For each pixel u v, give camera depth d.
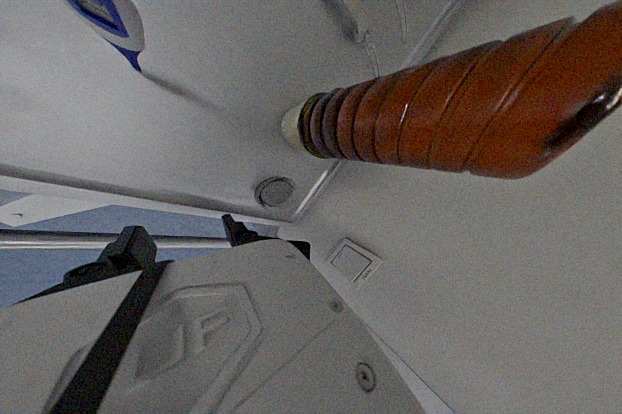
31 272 0.663
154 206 0.127
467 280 0.165
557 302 0.129
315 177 0.238
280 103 0.150
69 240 0.123
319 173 0.238
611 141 0.139
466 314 0.158
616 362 0.108
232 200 0.177
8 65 0.072
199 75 0.109
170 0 0.087
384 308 0.203
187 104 0.113
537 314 0.133
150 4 0.084
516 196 0.163
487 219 0.171
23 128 0.082
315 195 0.247
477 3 0.266
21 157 0.086
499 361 0.137
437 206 0.204
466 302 0.160
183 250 1.025
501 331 0.141
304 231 0.344
